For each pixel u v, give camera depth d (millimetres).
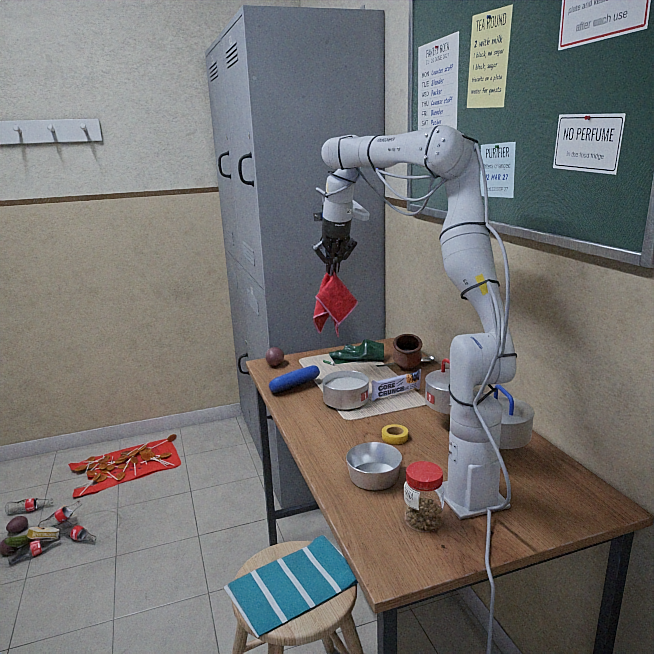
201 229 2638
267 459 1869
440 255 1608
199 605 1785
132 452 2626
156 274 2633
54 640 1679
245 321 2380
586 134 1009
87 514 2248
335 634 1466
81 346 2621
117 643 1661
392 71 1731
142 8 2290
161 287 2660
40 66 2236
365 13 1706
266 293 1877
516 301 1302
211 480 2441
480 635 1640
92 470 2507
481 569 896
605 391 1077
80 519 2220
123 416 2792
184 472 2508
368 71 1763
